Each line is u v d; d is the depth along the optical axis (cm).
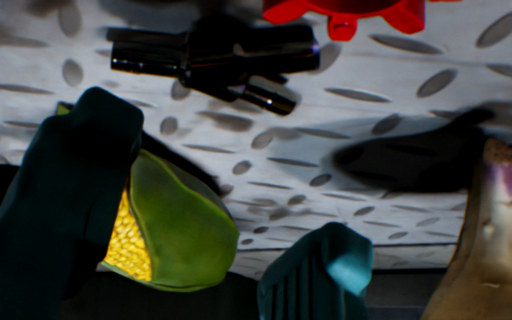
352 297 17.2
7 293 12.0
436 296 26.6
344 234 16.8
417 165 30.0
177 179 31.2
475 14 17.3
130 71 21.1
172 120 28.5
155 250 30.8
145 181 28.6
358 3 15.8
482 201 23.3
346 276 16.8
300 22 19.3
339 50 20.7
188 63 20.5
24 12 20.4
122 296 70.5
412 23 15.7
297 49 19.3
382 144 28.2
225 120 27.7
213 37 20.9
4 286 12.1
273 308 17.8
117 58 20.7
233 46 19.9
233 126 28.3
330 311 16.2
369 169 31.5
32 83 25.9
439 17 17.8
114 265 32.5
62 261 12.9
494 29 17.8
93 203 13.9
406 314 65.5
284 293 17.5
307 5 15.7
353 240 16.9
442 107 23.6
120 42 20.8
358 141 28.2
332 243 16.8
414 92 22.8
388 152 29.0
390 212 38.3
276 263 18.3
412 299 52.4
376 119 25.7
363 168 31.5
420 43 19.4
